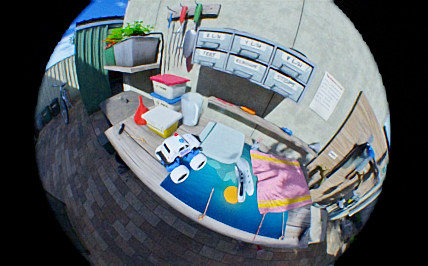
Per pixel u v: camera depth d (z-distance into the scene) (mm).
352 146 242
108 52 463
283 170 412
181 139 280
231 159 388
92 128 1114
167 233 604
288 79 242
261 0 172
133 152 337
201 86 579
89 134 1012
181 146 275
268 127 464
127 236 428
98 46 723
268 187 339
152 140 407
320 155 409
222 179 349
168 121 393
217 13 283
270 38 287
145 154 349
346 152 283
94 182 625
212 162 398
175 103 525
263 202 298
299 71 195
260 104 486
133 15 373
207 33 261
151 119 379
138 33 368
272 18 219
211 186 322
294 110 411
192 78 573
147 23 419
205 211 253
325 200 503
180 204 257
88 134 999
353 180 261
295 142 426
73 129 873
